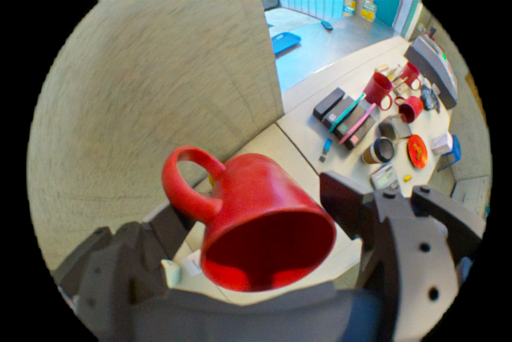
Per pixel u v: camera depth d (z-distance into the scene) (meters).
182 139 0.250
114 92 0.089
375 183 0.315
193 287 0.424
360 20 0.382
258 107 0.317
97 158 0.124
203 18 0.088
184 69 0.138
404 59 0.303
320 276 0.332
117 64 0.067
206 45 0.125
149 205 0.353
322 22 0.420
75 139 0.070
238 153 0.442
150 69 0.105
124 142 0.154
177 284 0.445
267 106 0.334
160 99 0.151
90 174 0.124
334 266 0.327
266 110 0.348
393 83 0.306
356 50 0.381
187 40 0.104
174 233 0.055
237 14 0.101
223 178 0.101
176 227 0.058
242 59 0.177
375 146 0.257
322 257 0.078
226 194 0.074
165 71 0.122
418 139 0.280
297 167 0.394
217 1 0.073
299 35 0.454
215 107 0.238
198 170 0.393
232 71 0.189
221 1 0.075
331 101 0.352
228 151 0.414
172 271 0.394
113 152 0.147
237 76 0.204
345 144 0.358
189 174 0.378
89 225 0.173
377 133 0.342
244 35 0.138
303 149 0.396
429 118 0.267
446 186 0.688
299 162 0.394
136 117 0.142
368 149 0.295
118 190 0.209
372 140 0.345
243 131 0.371
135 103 0.125
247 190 0.068
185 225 0.066
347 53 0.391
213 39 0.122
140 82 0.109
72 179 0.087
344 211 0.052
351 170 0.354
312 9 1.293
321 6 1.101
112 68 0.065
